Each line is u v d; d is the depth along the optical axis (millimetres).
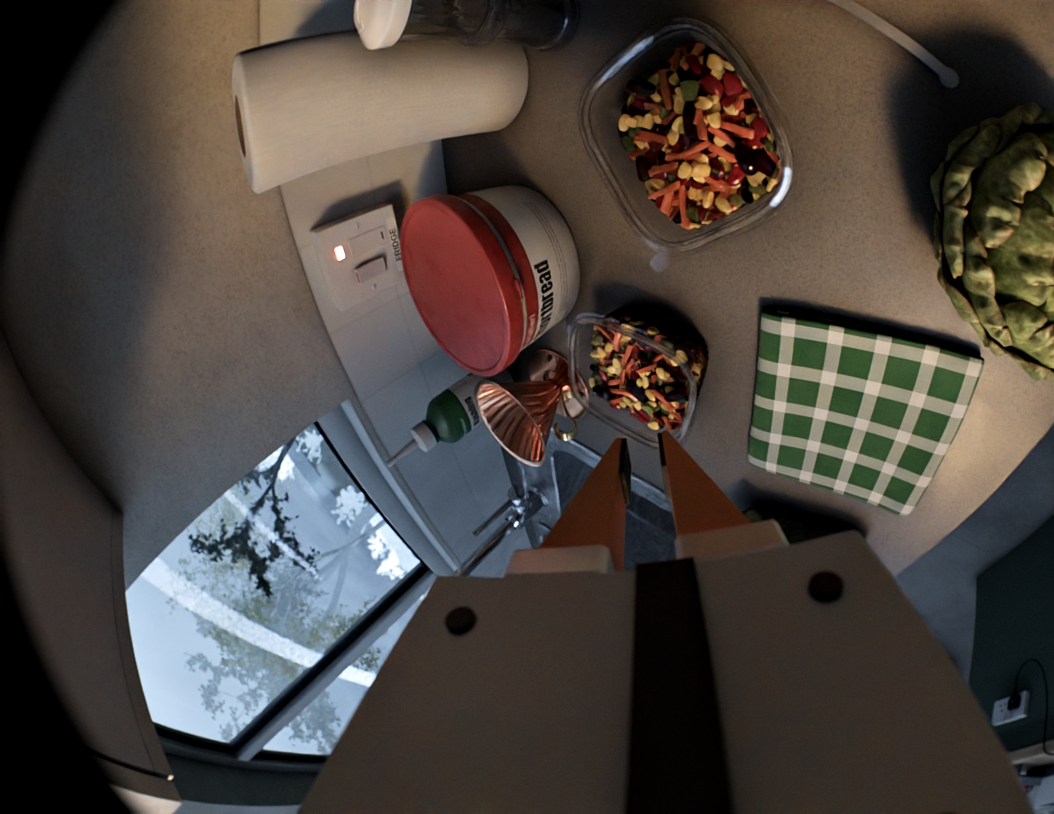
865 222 173
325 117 137
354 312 342
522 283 269
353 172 271
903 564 274
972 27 64
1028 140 56
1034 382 137
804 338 228
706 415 335
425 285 319
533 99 249
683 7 151
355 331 352
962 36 72
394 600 767
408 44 151
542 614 57
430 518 580
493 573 852
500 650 50
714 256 248
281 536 4278
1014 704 388
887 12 91
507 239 256
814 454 274
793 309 233
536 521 802
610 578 64
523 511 632
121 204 83
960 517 214
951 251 109
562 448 529
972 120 99
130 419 141
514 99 242
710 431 343
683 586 57
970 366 161
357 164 270
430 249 280
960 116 103
